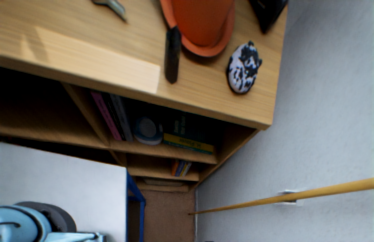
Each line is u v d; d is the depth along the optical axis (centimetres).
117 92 24.7
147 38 23.0
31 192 35.8
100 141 46.3
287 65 36.1
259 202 42.7
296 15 32.5
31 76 38.4
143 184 105.6
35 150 34.2
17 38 19.1
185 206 126.8
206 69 26.5
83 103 30.1
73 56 21.0
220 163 57.9
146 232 122.1
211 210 77.9
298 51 33.3
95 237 32.6
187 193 124.4
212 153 58.2
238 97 29.5
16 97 38.6
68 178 37.4
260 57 28.8
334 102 27.2
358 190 22.5
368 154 23.2
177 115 49.2
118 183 41.1
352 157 25.1
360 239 24.6
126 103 38.9
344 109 25.8
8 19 18.5
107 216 42.3
